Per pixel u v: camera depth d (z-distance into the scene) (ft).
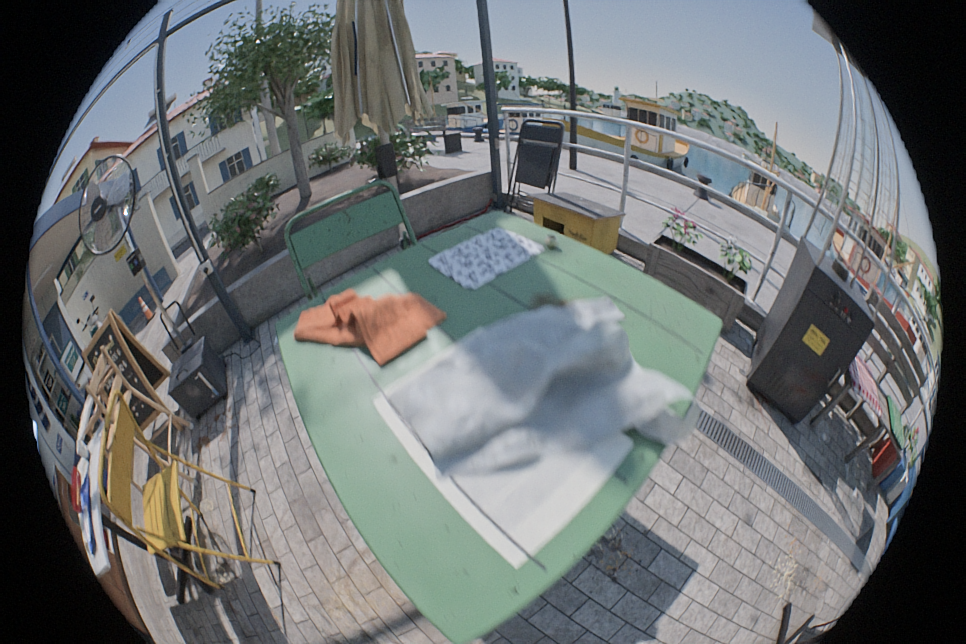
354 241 3.047
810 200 2.116
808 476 1.827
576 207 5.433
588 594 1.981
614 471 0.974
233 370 4.698
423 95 3.262
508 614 0.611
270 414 3.934
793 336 2.406
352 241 3.035
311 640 1.336
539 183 7.206
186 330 4.118
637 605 1.703
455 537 0.851
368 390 1.354
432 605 0.643
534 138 6.810
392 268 2.139
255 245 7.501
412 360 1.477
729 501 2.291
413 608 1.986
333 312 1.599
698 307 1.597
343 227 2.954
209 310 4.501
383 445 1.140
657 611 1.546
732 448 2.834
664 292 1.726
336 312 1.602
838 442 1.789
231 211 5.268
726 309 4.216
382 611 1.911
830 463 1.656
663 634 1.246
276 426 3.769
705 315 1.537
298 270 2.754
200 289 5.977
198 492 2.554
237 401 4.104
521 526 0.868
